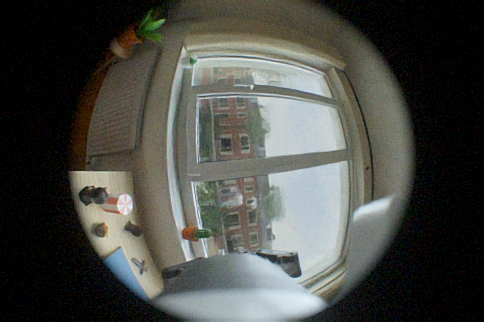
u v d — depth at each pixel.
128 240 0.253
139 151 0.466
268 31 0.579
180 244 0.420
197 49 0.663
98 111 0.364
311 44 0.625
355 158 0.802
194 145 0.594
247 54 0.750
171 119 0.512
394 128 0.472
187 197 0.578
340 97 0.860
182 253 0.414
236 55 0.752
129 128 0.404
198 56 0.699
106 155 0.417
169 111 0.483
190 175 0.564
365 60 0.537
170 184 0.461
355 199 0.781
